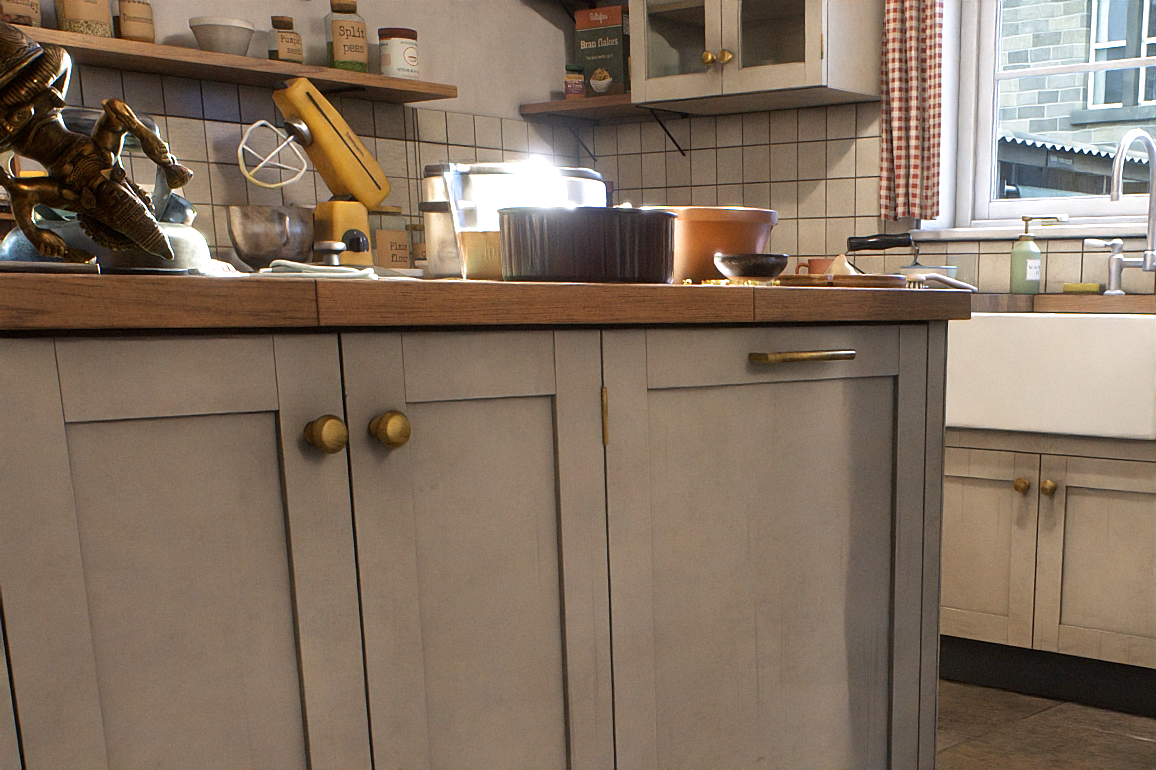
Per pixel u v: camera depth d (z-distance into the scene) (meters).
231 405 1.289
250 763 1.370
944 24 4.061
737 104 4.223
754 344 1.795
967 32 4.108
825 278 1.965
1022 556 3.459
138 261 1.450
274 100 3.732
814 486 1.943
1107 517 3.316
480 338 1.481
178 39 3.785
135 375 1.219
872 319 1.918
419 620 1.481
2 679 1.178
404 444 1.400
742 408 1.810
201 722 1.325
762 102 4.175
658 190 4.662
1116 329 3.165
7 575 1.167
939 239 4.078
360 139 4.219
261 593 1.350
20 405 1.154
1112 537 3.319
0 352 1.136
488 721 1.582
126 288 1.172
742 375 1.788
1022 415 3.343
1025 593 3.475
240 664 1.346
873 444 2.027
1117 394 3.194
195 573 1.297
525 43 4.613
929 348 2.077
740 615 1.872
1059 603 3.426
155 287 1.189
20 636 1.183
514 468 1.552
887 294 1.933
